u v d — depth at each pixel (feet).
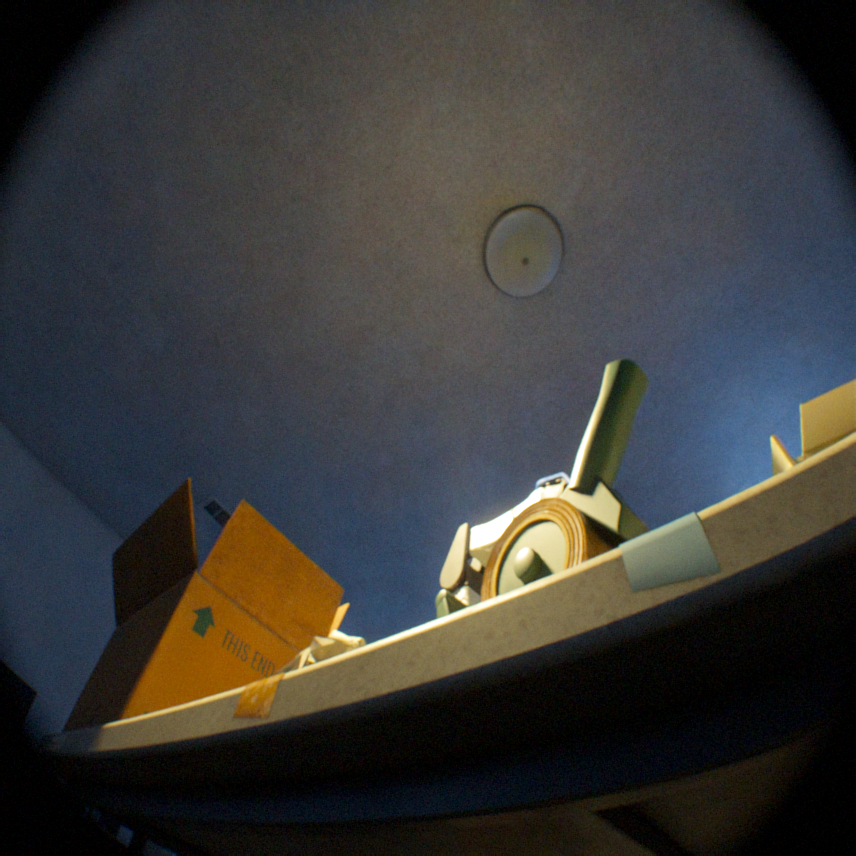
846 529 0.440
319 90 5.010
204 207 5.885
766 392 6.455
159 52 4.828
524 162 5.231
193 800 1.186
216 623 2.031
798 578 0.465
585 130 4.957
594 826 0.790
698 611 0.516
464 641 0.714
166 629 1.827
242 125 5.280
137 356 7.346
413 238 5.867
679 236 5.451
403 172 5.439
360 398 7.333
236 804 1.071
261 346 6.998
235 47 4.793
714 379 6.456
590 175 5.216
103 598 9.339
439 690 0.690
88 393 7.924
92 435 8.517
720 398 6.612
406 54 4.733
